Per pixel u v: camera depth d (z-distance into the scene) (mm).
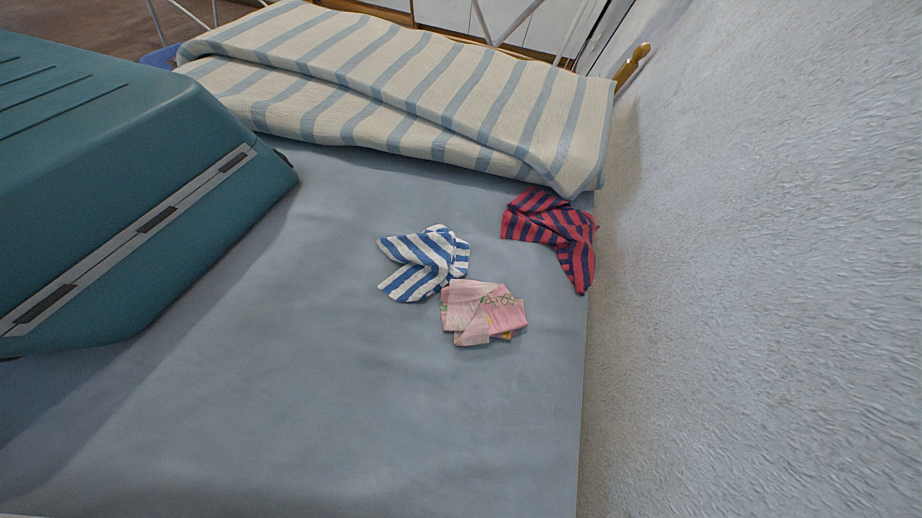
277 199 422
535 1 710
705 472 224
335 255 404
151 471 259
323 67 496
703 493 220
